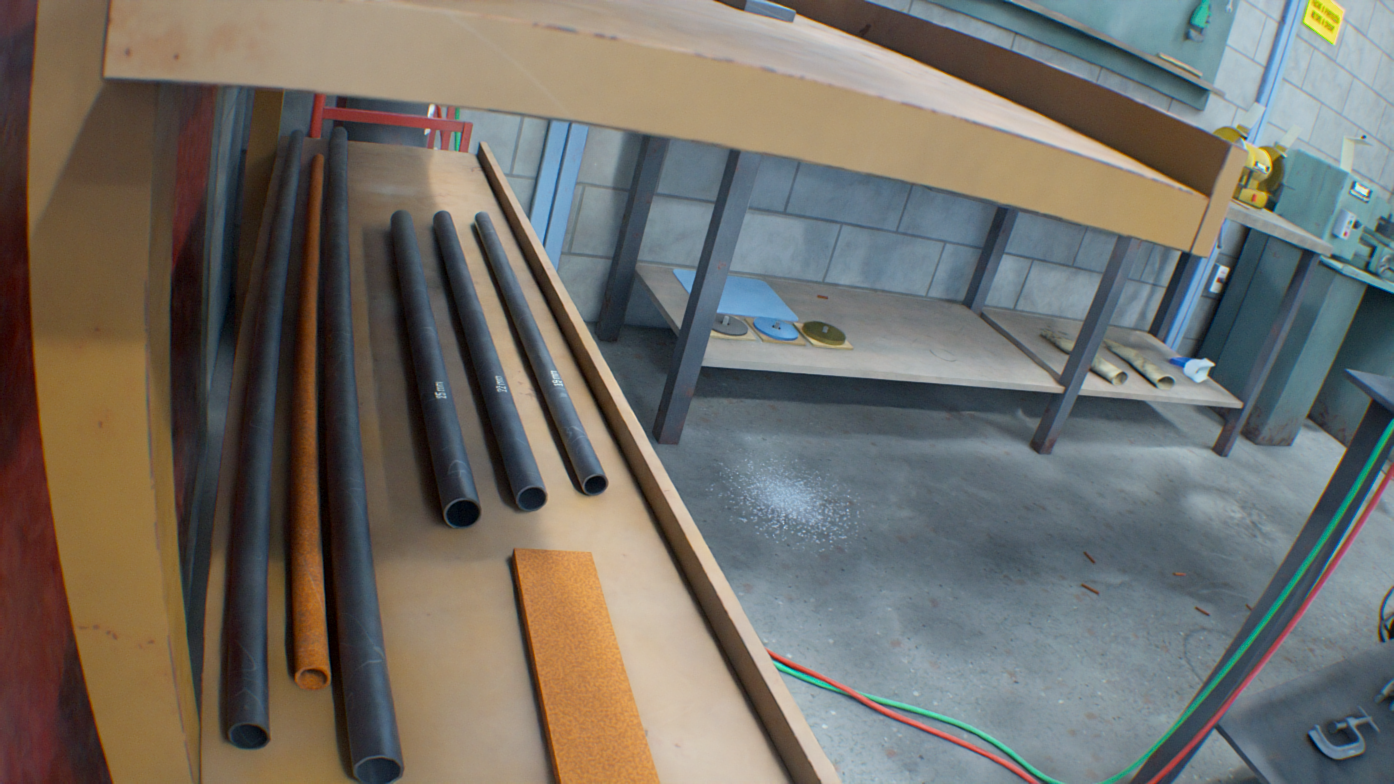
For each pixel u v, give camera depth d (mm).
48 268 228
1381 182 3648
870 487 2236
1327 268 2989
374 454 638
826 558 1926
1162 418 3245
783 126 205
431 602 525
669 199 2554
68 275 232
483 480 646
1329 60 3121
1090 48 2706
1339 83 3208
